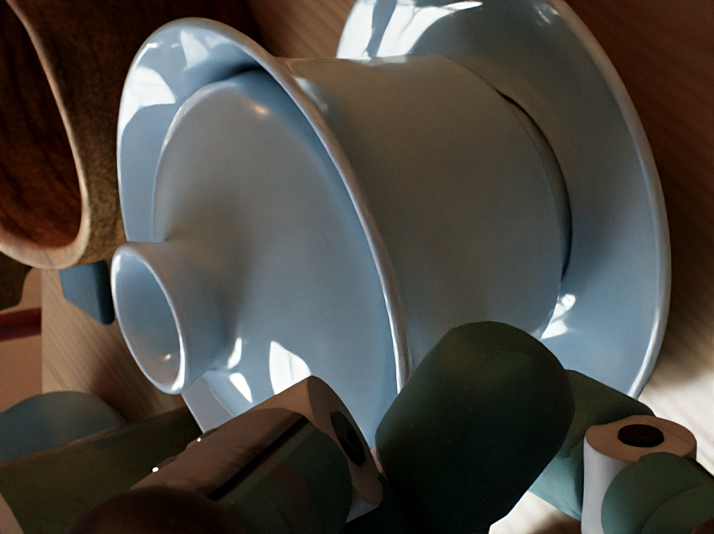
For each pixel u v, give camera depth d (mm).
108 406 548
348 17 307
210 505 100
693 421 280
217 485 106
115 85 341
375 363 238
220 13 361
